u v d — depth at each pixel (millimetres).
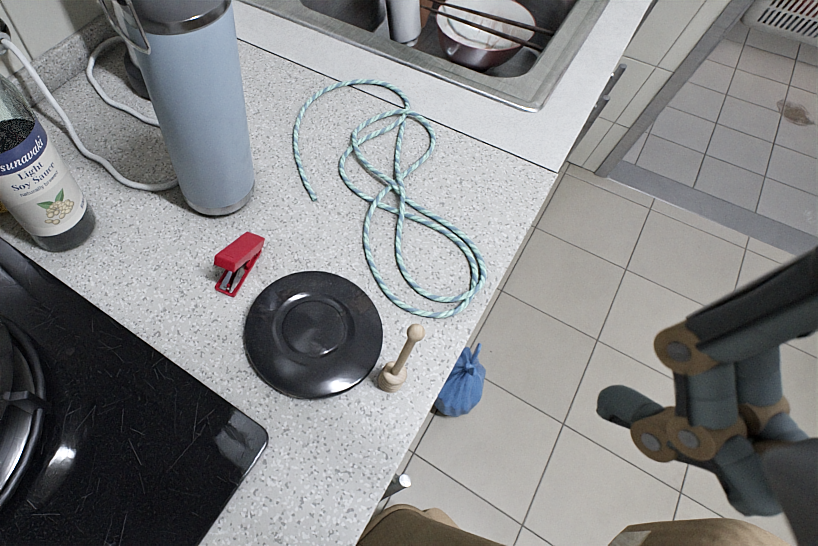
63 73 590
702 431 133
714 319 122
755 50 1968
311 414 382
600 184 1629
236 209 477
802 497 57
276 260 457
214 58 333
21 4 521
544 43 887
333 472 360
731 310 118
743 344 117
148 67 338
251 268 451
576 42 608
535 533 1108
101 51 619
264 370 390
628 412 167
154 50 321
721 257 1470
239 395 392
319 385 382
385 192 488
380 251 460
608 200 1594
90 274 455
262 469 362
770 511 125
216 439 367
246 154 436
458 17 826
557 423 1231
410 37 885
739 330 115
